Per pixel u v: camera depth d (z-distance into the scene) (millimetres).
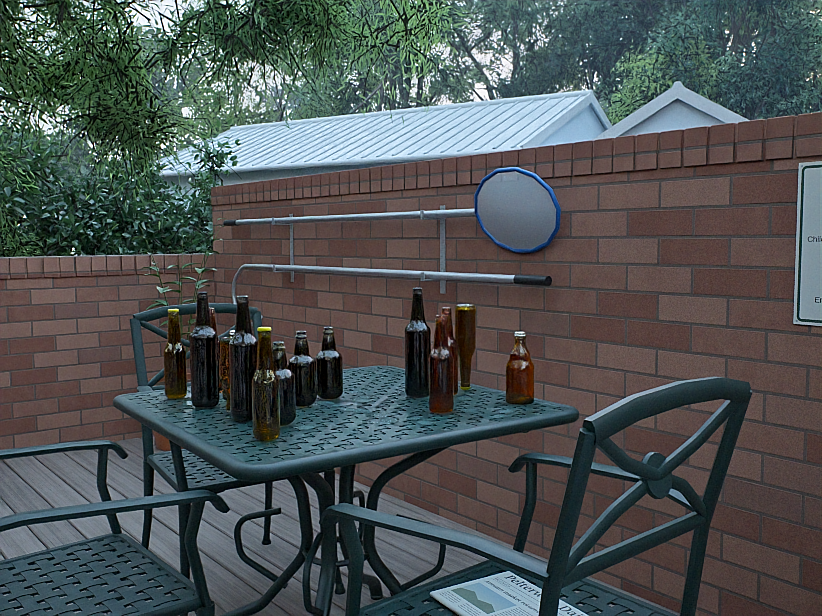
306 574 1863
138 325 2787
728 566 2362
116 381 4659
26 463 4224
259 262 4512
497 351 3065
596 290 2681
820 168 2086
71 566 1820
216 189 4874
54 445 1938
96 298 4561
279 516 3391
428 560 2920
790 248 2164
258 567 2178
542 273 2864
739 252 2278
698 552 1496
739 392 1391
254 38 7278
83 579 1750
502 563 1237
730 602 2364
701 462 2412
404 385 2328
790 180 2153
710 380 1324
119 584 1722
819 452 2135
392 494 3651
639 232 2535
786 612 2232
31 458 4320
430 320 3367
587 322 2718
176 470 2369
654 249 2496
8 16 6051
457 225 3201
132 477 3961
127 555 1882
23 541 3129
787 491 2210
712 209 2335
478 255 3117
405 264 3477
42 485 3843
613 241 2615
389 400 2127
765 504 2262
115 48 8370
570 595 1658
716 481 1462
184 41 6850
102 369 4606
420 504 3494
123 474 4013
